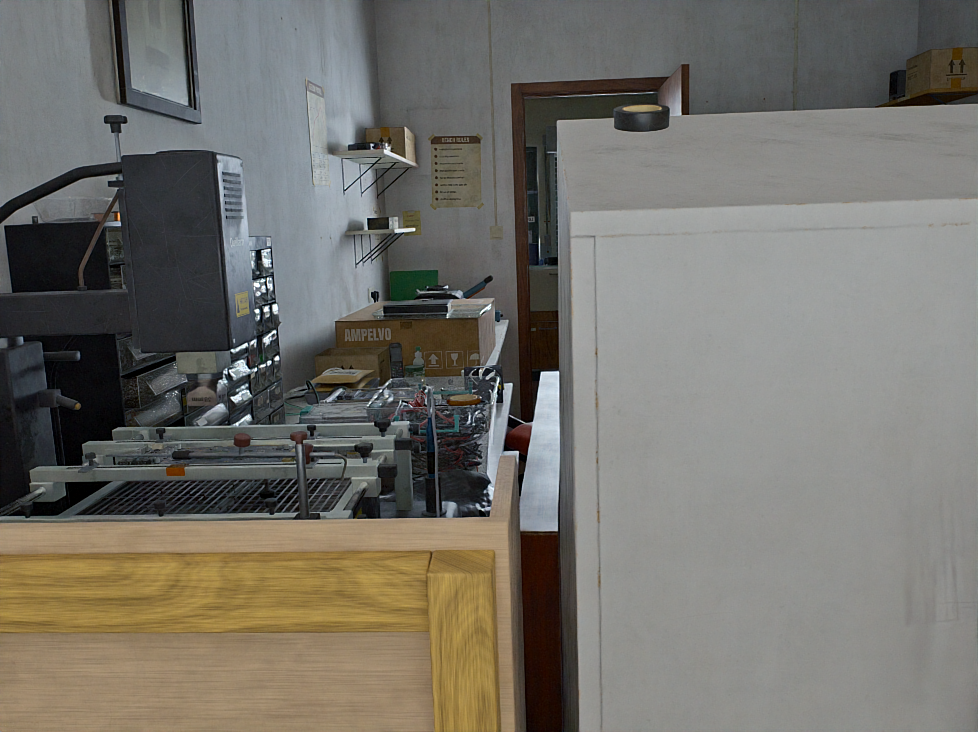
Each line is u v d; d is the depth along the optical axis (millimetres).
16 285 1517
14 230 1500
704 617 671
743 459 648
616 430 650
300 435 909
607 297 633
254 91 2873
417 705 661
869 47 4971
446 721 612
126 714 677
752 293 627
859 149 752
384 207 5255
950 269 616
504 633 647
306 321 3445
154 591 633
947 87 4190
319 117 3719
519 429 3576
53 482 1114
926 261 616
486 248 5295
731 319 631
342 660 658
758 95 5052
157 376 1749
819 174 684
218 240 1073
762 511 654
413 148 4932
